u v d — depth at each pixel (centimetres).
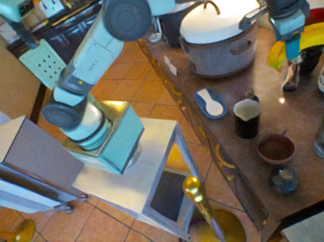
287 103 76.2
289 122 71.0
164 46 146.2
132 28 37.4
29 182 140.3
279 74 87.0
